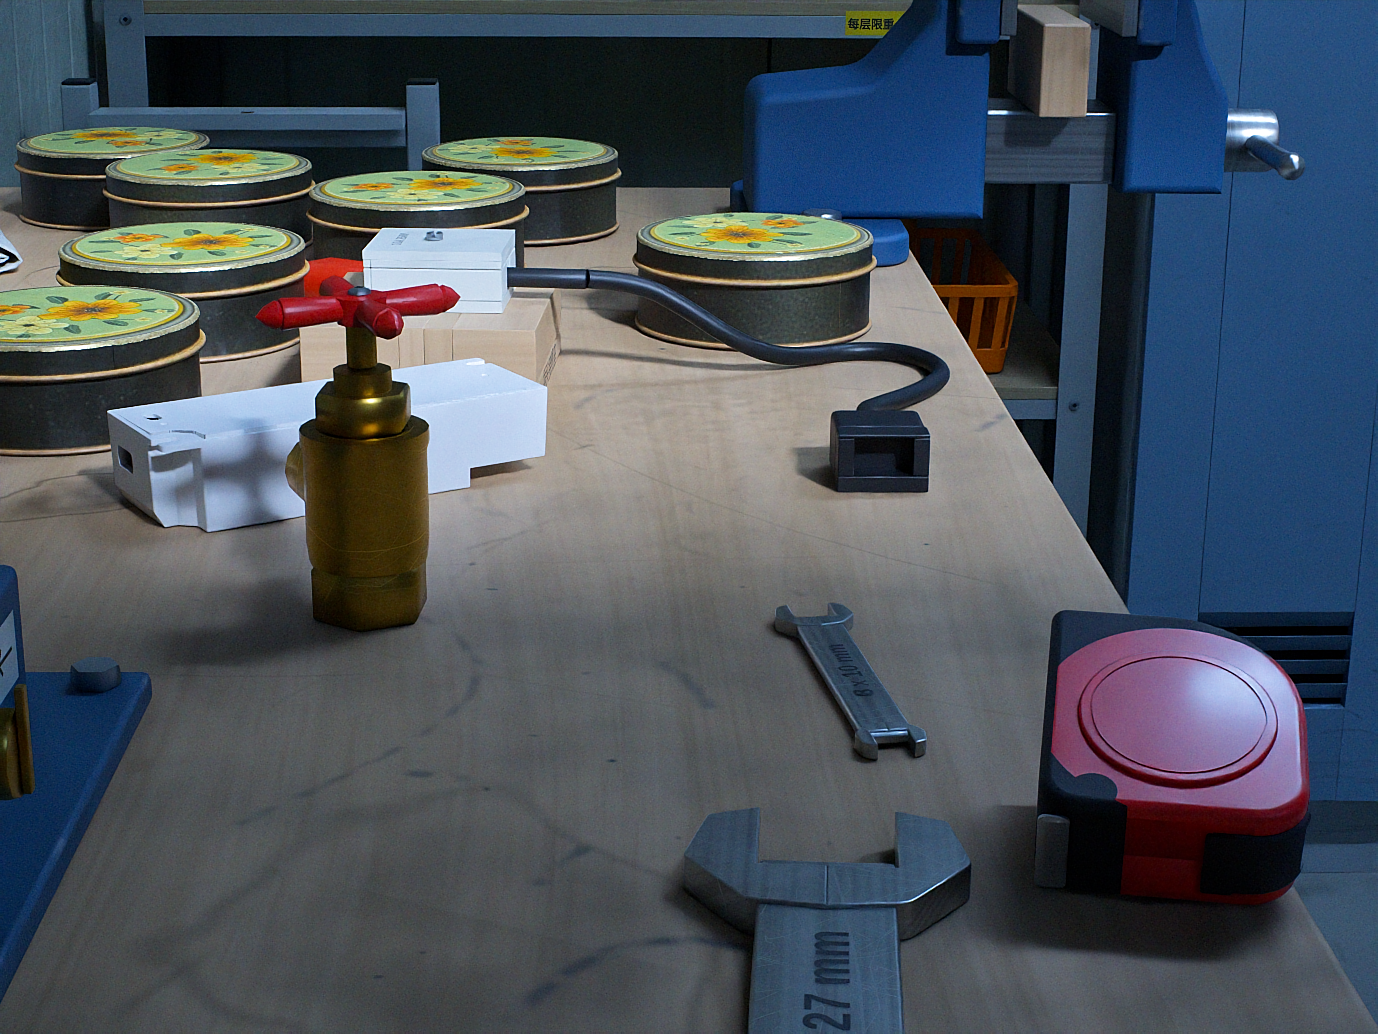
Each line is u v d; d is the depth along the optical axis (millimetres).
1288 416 2185
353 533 584
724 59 2534
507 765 515
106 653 577
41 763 493
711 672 569
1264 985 423
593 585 628
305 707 545
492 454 713
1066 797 443
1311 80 2089
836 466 712
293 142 1865
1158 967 429
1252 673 468
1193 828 440
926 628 599
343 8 2098
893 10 2113
